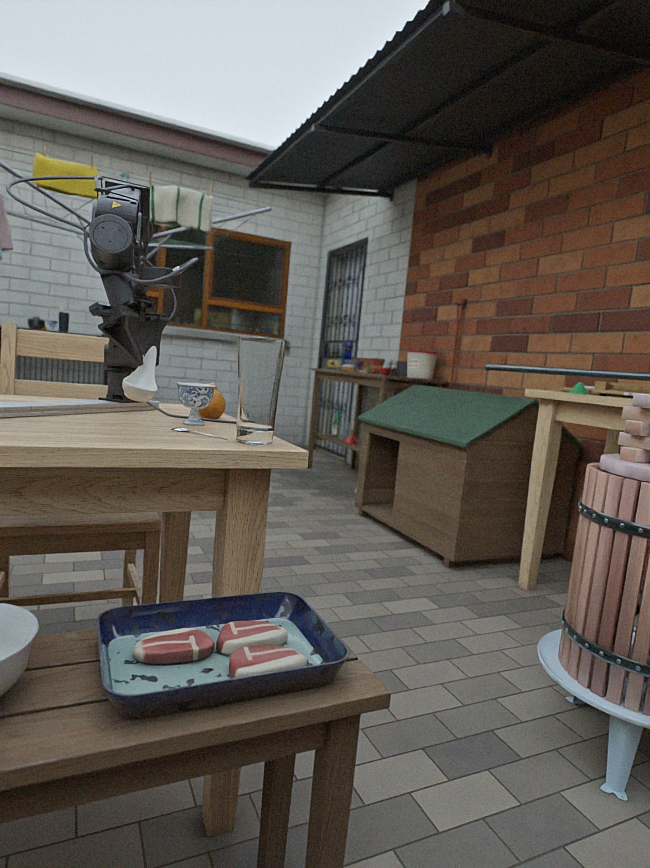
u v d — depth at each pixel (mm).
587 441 2713
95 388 1631
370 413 3228
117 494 847
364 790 1133
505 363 3245
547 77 2586
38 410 1027
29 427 882
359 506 3274
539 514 2288
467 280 3584
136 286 869
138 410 1273
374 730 1326
